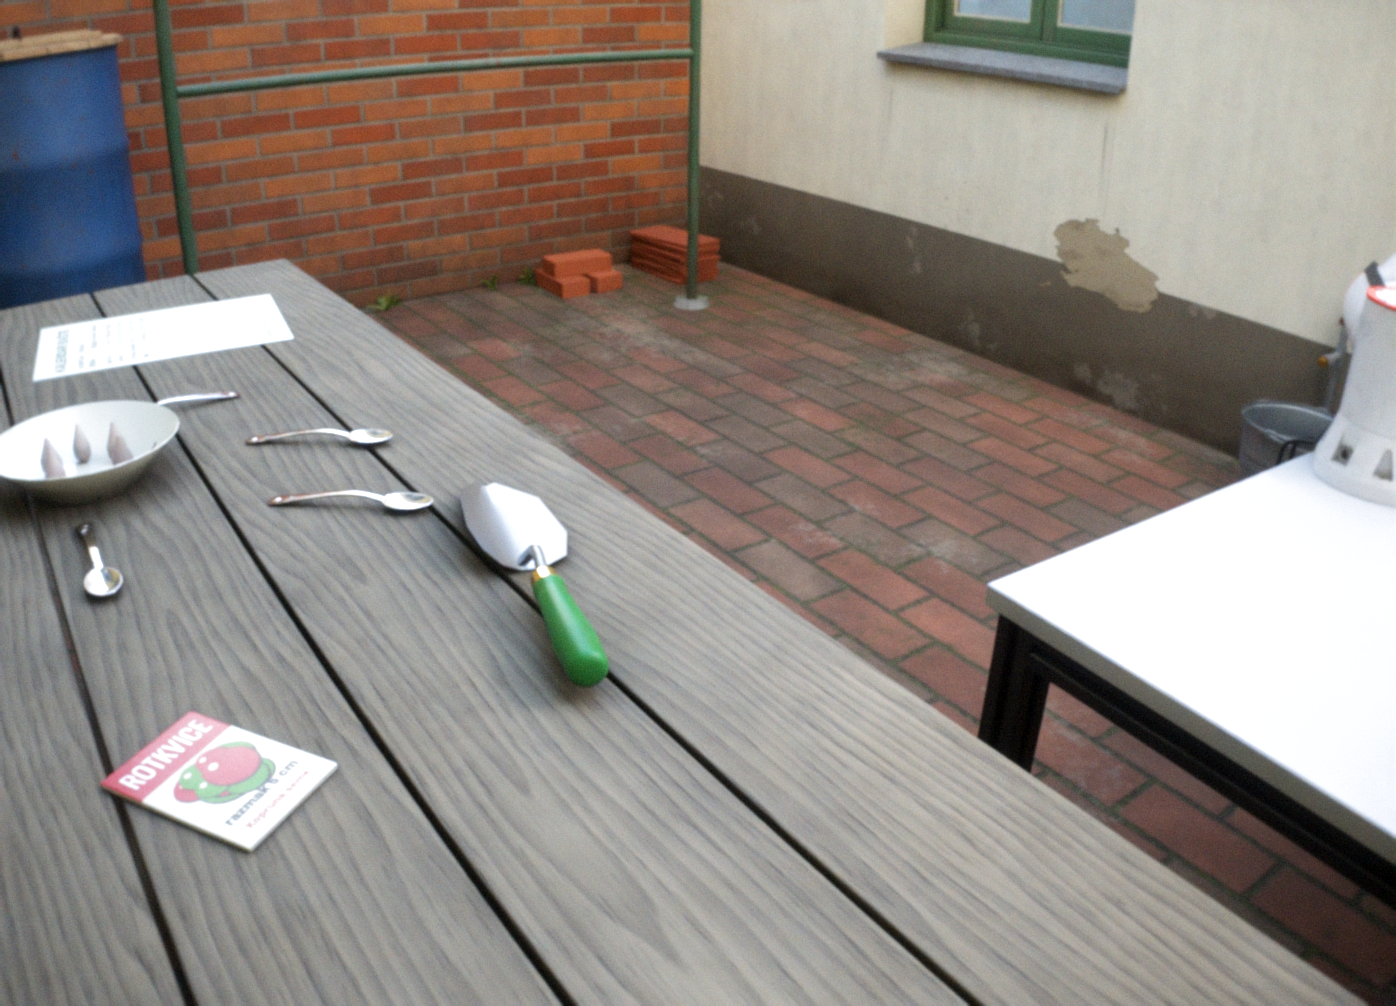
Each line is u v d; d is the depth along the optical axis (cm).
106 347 124.8
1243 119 272.5
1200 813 171.9
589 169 451.3
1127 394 327.0
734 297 433.0
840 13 385.0
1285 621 91.1
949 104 355.6
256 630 72.2
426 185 413.9
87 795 56.9
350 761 60.6
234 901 50.8
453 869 53.4
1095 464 295.8
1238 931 49.0
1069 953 48.5
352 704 66.4
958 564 246.3
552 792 58.7
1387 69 235.7
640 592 77.3
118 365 119.1
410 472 94.5
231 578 78.1
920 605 230.7
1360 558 101.1
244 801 56.6
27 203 278.6
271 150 375.4
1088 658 88.5
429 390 112.0
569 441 305.4
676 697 66.5
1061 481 285.8
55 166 279.0
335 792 58.2
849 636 220.2
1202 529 106.5
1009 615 95.5
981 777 59.9
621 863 54.1
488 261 440.9
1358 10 237.1
